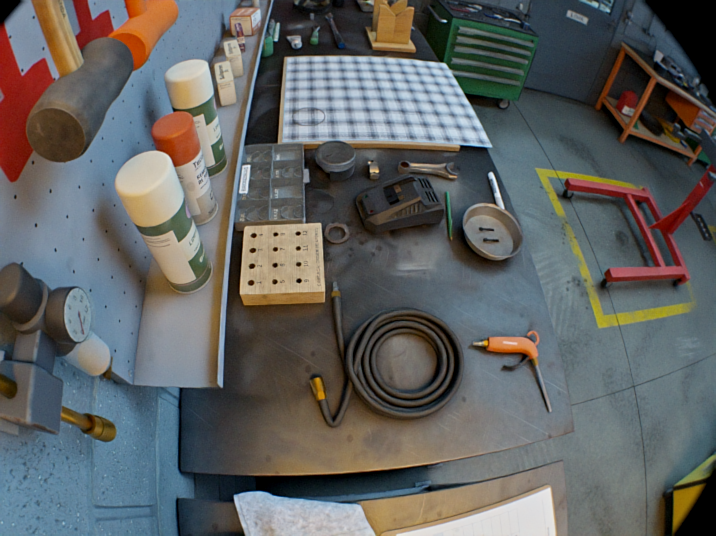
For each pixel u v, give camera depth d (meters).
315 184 0.902
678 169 2.597
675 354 1.614
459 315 0.748
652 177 2.423
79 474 0.293
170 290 0.498
